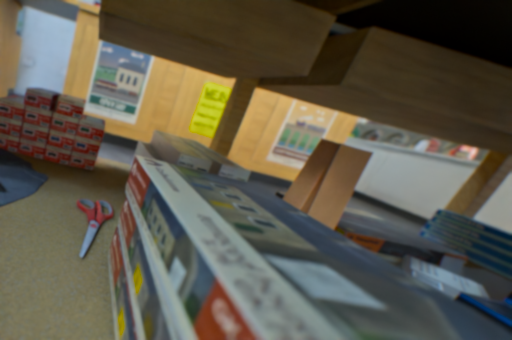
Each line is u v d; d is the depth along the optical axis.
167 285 0.195
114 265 0.360
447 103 0.691
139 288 0.245
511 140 0.816
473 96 0.688
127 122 2.199
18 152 0.775
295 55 0.637
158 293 0.202
